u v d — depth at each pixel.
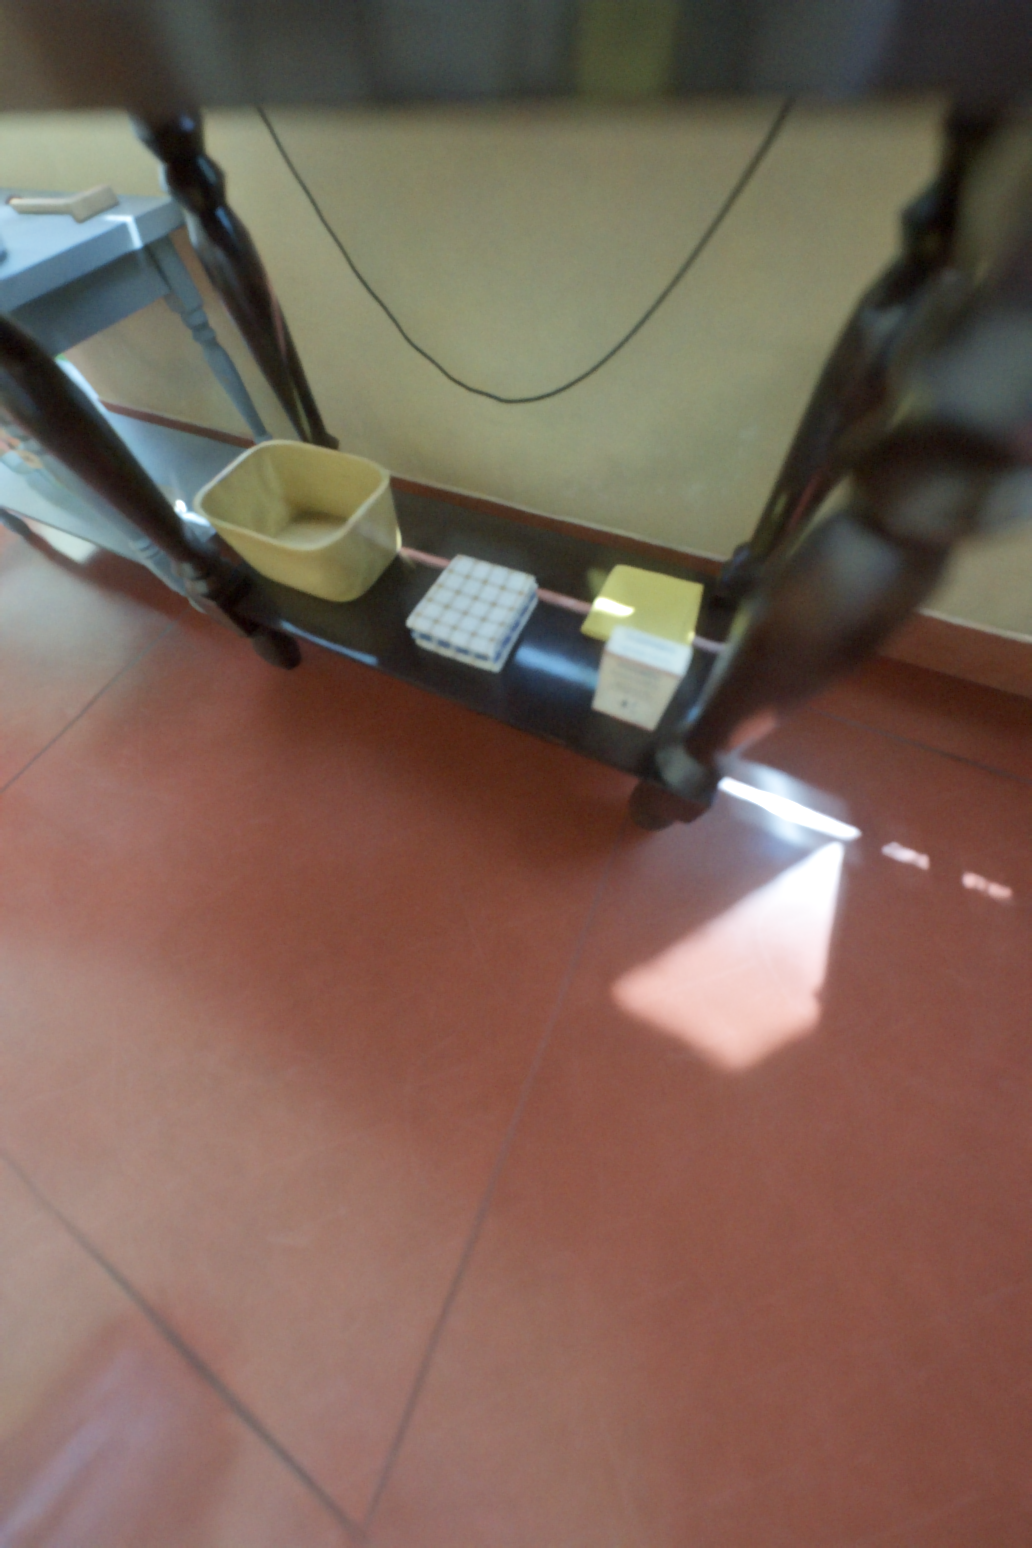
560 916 0.630
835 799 0.680
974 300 0.114
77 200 0.603
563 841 0.679
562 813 0.700
